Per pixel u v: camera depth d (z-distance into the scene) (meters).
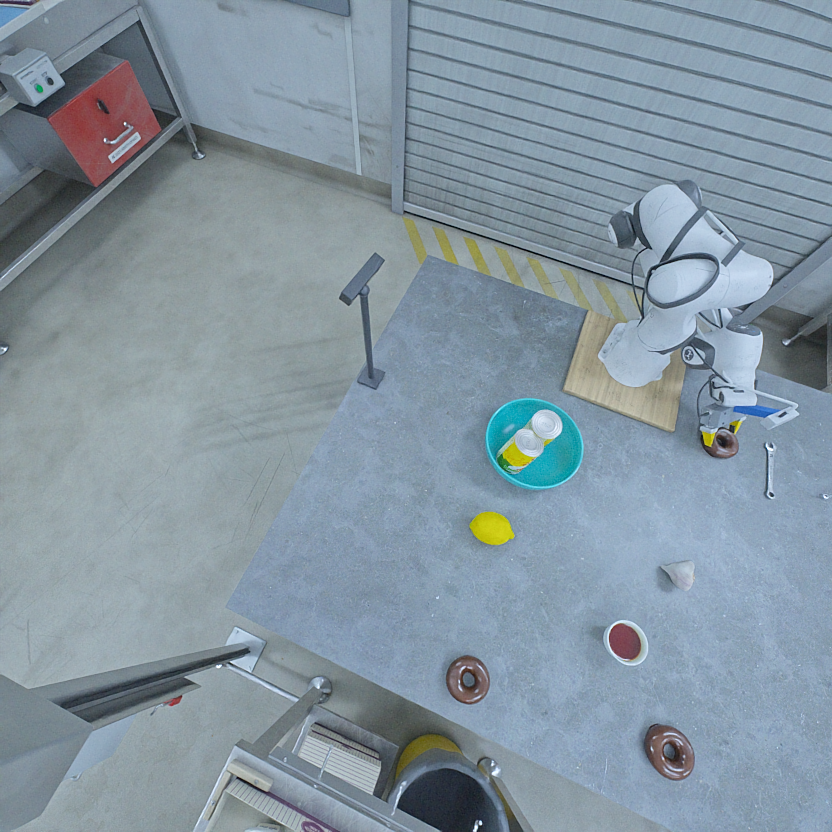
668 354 1.059
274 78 2.201
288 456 1.874
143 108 2.236
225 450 1.875
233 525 1.739
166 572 1.653
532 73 1.705
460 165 2.157
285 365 2.069
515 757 1.446
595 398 1.154
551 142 1.897
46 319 2.133
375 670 0.877
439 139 2.083
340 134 2.329
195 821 1.344
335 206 2.553
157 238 2.393
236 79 2.289
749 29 1.377
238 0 1.949
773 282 2.044
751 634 0.933
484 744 1.458
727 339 0.988
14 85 1.645
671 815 0.795
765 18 1.338
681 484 1.075
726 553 1.005
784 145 1.596
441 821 1.338
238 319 2.175
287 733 0.958
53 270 2.268
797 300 2.129
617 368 1.161
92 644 1.539
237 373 2.041
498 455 1.049
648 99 1.632
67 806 1.347
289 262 2.350
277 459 1.866
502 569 0.972
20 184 2.229
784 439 1.140
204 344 2.104
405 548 0.984
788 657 0.916
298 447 1.894
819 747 0.849
